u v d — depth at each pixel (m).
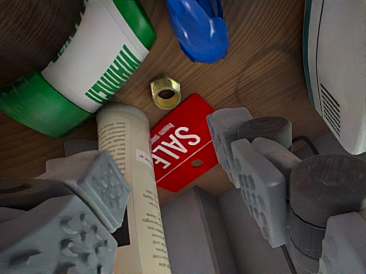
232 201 0.382
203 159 0.290
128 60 0.147
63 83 0.157
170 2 0.131
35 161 0.218
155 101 0.175
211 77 0.187
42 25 0.153
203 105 0.212
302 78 0.216
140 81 0.171
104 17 0.139
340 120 0.179
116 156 0.154
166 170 0.286
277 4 0.162
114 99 0.178
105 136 0.164
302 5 0.169
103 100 0.164
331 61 0.139
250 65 0.187
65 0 0.147
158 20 0.150
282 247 0.252
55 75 0.156
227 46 0.150
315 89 0.197
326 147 0.325
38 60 0.163
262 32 0.168
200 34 0.138
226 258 0.332
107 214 0.051
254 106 0.237
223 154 0.055
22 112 0.170
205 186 0.356
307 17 0.158
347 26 0.119
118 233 0.129
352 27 0.115
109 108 0.176
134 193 0.146
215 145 0.064
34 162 0.219
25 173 0.230
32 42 0.158
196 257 0.315
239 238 0.359
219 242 0.335
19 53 0.162
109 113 0.173
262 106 0.241
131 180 0.149
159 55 0.161
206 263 0.305
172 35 0.155
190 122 0.227
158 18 0.150
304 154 0.339
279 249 0.323
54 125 0.173
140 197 0.148
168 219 0.359
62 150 0.210
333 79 0.147
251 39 0.169
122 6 0.136
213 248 0.311
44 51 0.160
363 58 0.110
